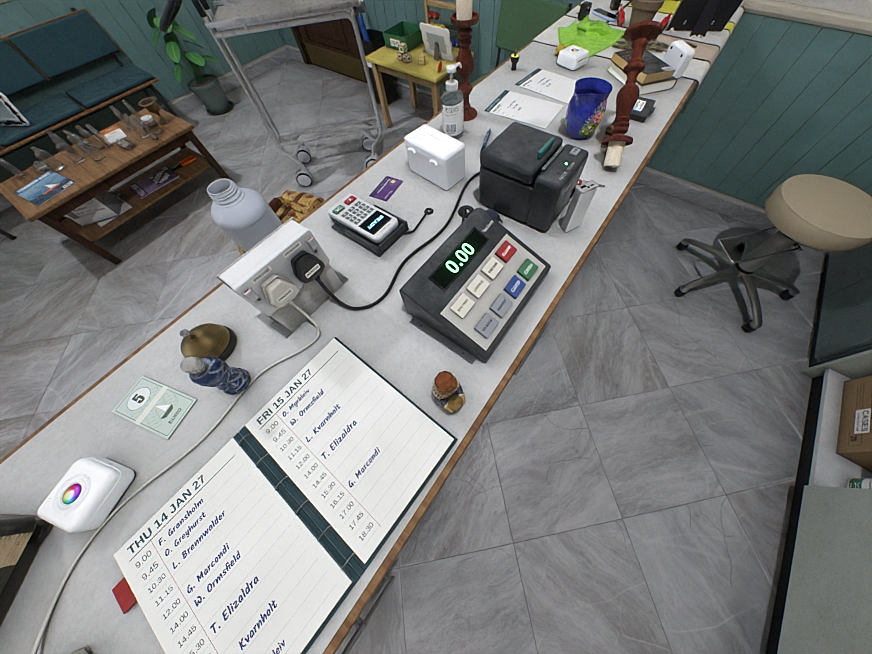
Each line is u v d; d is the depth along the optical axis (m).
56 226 1.585
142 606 0.369
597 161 0.772
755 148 1.565
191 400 0.504
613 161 0.722
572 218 0.619
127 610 0.371
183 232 1.996
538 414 1.343
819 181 1.194
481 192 0.675
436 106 2.050
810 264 1.678
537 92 0.948
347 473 0.434
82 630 0.367
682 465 1.223
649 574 1.060
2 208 2.184
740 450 1.240
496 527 1.147
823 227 1.079
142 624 0.368
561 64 1.020
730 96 1.478
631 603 1.025
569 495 1.188
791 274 1.650
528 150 0.589
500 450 1.278
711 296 1.602
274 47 3.066
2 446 1.360
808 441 1.220
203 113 2.749
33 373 1.534
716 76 1.455
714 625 0.988
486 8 1.822
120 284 1.800
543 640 0.989
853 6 1.101
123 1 2.164
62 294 1.781
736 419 1.299
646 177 1.993
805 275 1.644
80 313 1.708
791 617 0.902
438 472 0.440
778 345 1.454
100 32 2.093
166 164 2.097
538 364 1.456
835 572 0.868
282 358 0.533
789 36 1.237
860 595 0.793
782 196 1.167
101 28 2.103
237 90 2.939
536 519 1.154
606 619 1.008
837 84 1.253
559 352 1.482
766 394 1.345
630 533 1.121
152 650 0.356
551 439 1.291
